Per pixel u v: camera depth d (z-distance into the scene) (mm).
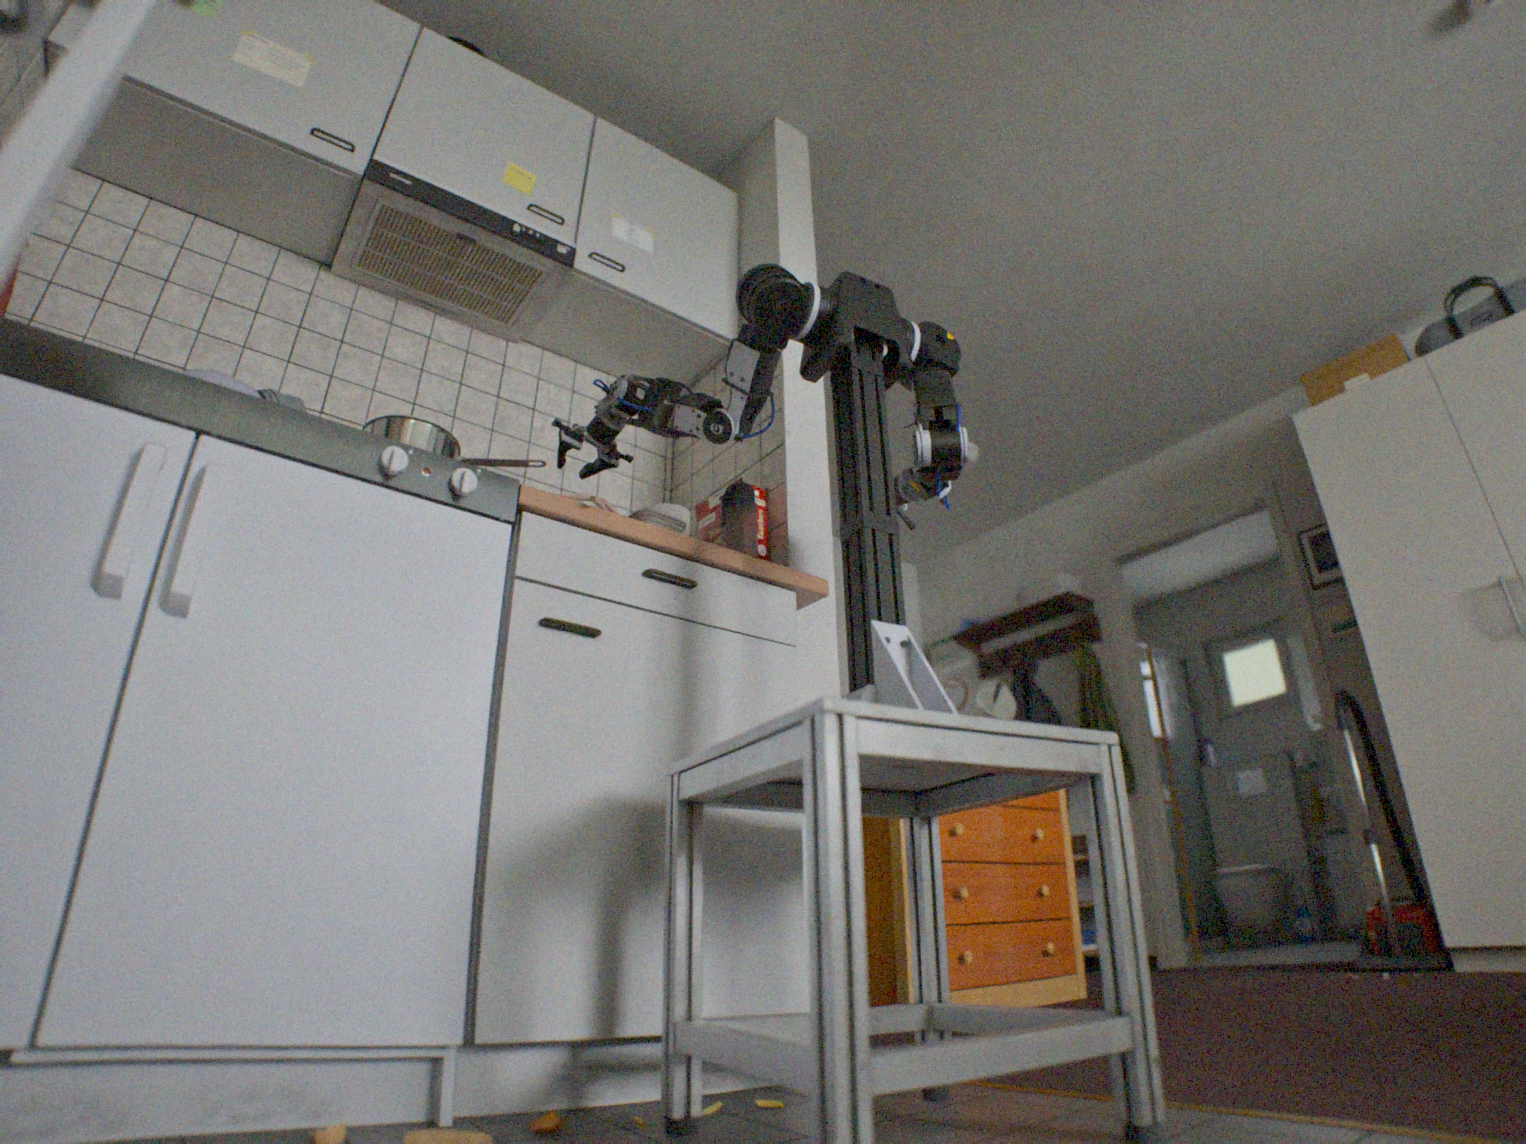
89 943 743
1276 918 4353
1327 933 4364
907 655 1097
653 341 2148
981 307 3116
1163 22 2021
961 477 4297
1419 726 2359
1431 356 2566
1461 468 2422
